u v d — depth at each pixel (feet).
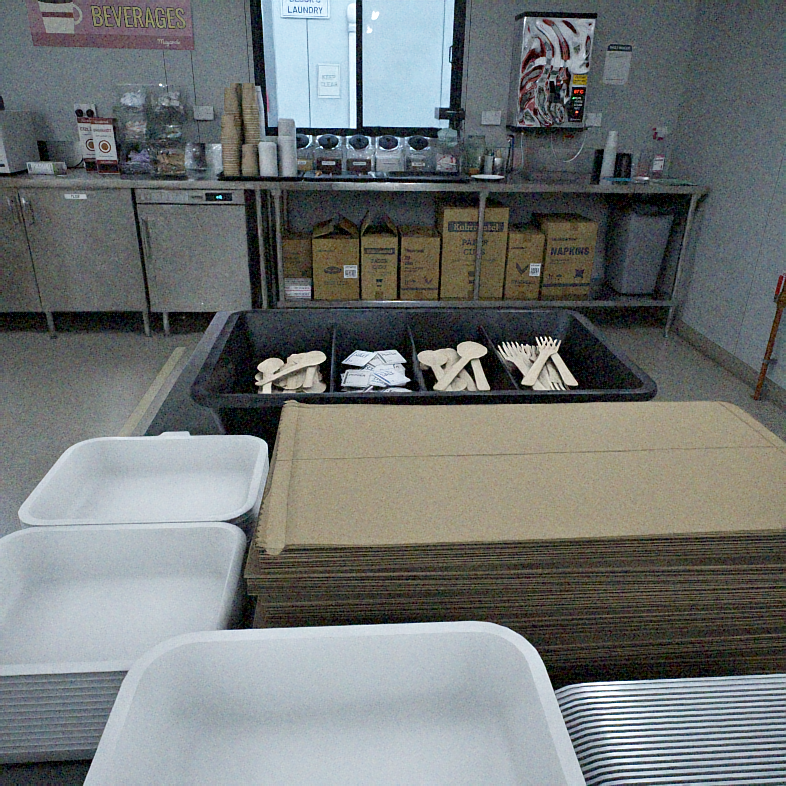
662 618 1.399
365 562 1.260
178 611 1.602
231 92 11.254
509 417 1.725
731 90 11.385
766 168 10.462
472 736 1.028
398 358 2.943
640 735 1.088
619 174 13.265
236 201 11.449
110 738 0.887
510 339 3.177
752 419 1.743
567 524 1.298
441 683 1.083
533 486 1.419
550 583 1.317
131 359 11.597
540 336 3.185
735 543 1.310
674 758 1.049
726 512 1.344
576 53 11.926
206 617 1.585
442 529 1.272
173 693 1.030
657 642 1.417
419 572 1.266
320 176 12.102
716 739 1.087
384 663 1.071
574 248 12.686
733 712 1.132
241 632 1.066
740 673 1.475
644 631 1.399
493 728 1.041
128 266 11.842
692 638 1.394
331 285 12.381
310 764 0.980
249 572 1.255
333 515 1.298
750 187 10.882
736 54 11.227
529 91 12.131
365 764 0.981
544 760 0.900
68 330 12.937
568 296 12.951
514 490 1.403
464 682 1.086
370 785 0.952
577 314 3.112
